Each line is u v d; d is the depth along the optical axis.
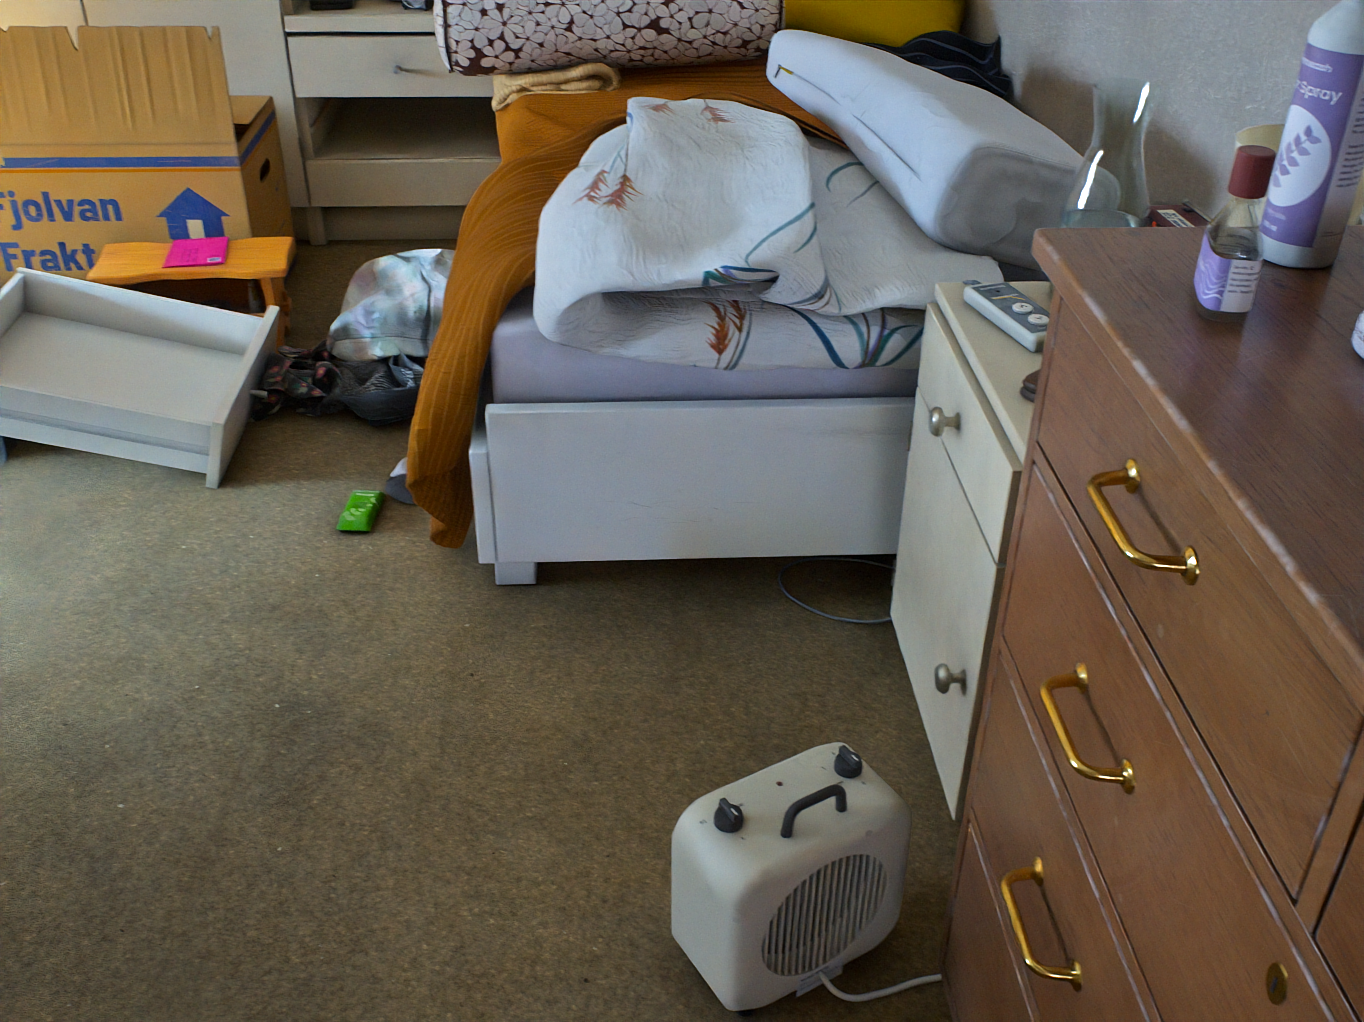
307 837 1.596
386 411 2.392
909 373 1.792
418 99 3.474
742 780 1.374
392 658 1.880
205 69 2.543
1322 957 0.615
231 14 2.861
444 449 1.794
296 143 3.019
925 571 1.659
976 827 1.206
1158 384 0.748
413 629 1.936
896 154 1.792
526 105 2.482
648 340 1.687
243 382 2.310
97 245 2.698
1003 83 2.572
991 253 1.730
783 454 1.806
